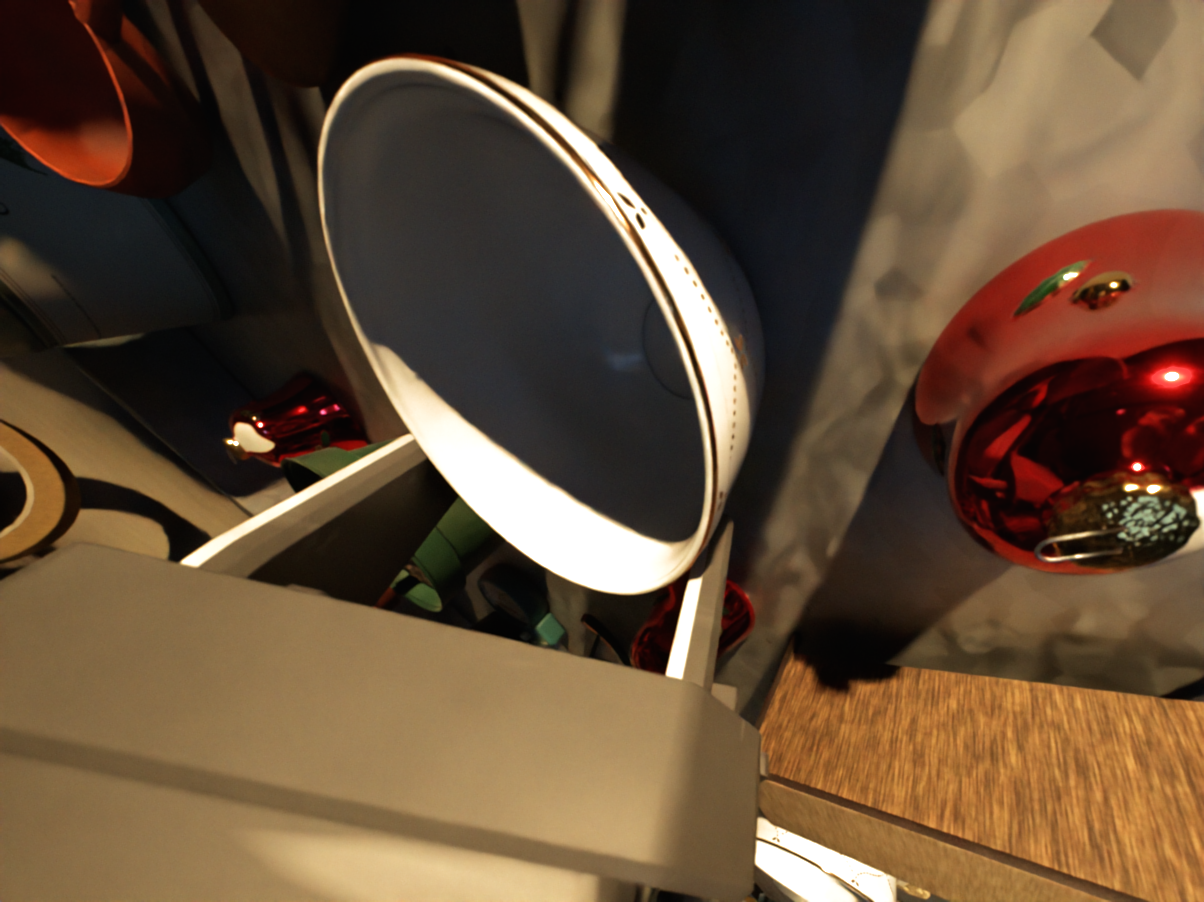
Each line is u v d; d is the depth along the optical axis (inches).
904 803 4.56
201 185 7.38
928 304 3.58
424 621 2.10
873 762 5.07
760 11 2.96
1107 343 2.05
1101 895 3.39
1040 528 2.39
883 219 3.36
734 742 2.31
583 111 3.87
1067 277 2.67
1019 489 2.35
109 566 1.97
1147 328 1.98
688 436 5.10
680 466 4.97
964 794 4.40
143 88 5.19
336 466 6.09
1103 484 1.97
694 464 4.84
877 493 4.98
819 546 5.97
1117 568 2.10
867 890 6.90
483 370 4.06
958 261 3.31
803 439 4.99
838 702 5.98
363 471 3.49
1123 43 2.39
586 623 10.80
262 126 5.83
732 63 3.20
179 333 11.93
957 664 6.19
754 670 9.26
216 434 12.55
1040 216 2.96
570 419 4.87
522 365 4.33
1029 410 2.22
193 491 12.98
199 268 8.91
